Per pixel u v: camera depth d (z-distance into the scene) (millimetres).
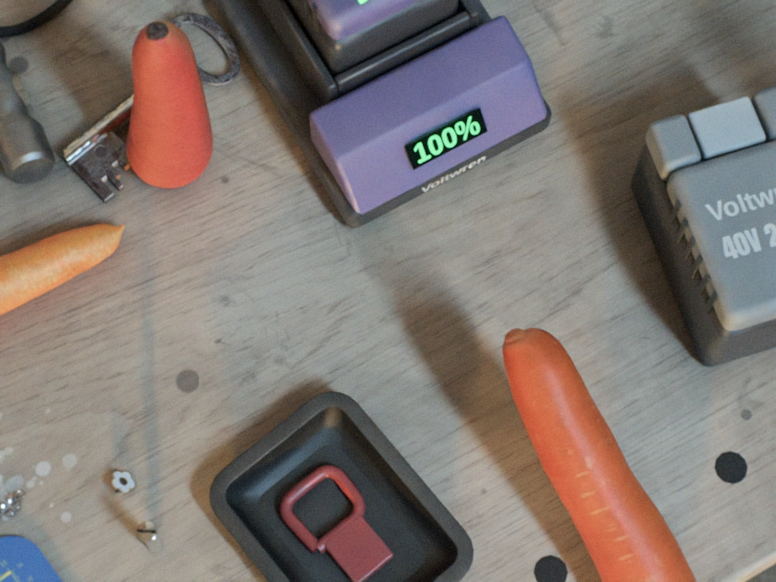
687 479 954
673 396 970
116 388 969
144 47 864
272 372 973
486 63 976
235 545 939
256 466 936
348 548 927
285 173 1015
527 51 1044
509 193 1012
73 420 962
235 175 1014
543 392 868
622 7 1055
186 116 928
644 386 972
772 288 902
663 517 900
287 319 984
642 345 980
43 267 966
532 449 959
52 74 1036
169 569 934
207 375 972
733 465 956
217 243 1000
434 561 931
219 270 994
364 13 921
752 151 930
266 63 1009
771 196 920
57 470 952
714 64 1042
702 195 920
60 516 944
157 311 985
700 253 913
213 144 1021
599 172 1017
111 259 996
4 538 936
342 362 975
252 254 997
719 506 949
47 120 1026
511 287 992
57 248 970
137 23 1049
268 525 938
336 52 943
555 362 869
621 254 999
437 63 974
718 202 918
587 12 1054
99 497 947
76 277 992
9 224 1003
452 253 999
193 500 947
